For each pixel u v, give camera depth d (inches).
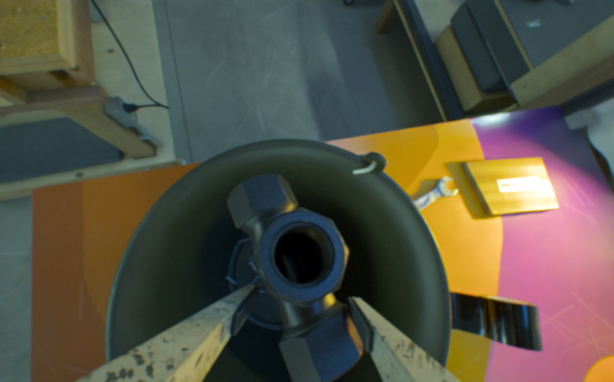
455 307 18.48
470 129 22.96
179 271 10.14
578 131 25.02
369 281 13.46
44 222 15.78
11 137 38.04
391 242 11.15
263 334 15.26
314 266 3.55
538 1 39.26
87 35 24.24
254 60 60.30
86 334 14.67
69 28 18.70
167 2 60.64
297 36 64.14
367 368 10.33
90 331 14.73
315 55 63.50
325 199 13.52
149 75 45.09
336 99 61.12
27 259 43.03
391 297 11.35
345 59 64.66
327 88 61.52
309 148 9.86
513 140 23.42
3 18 16.95
